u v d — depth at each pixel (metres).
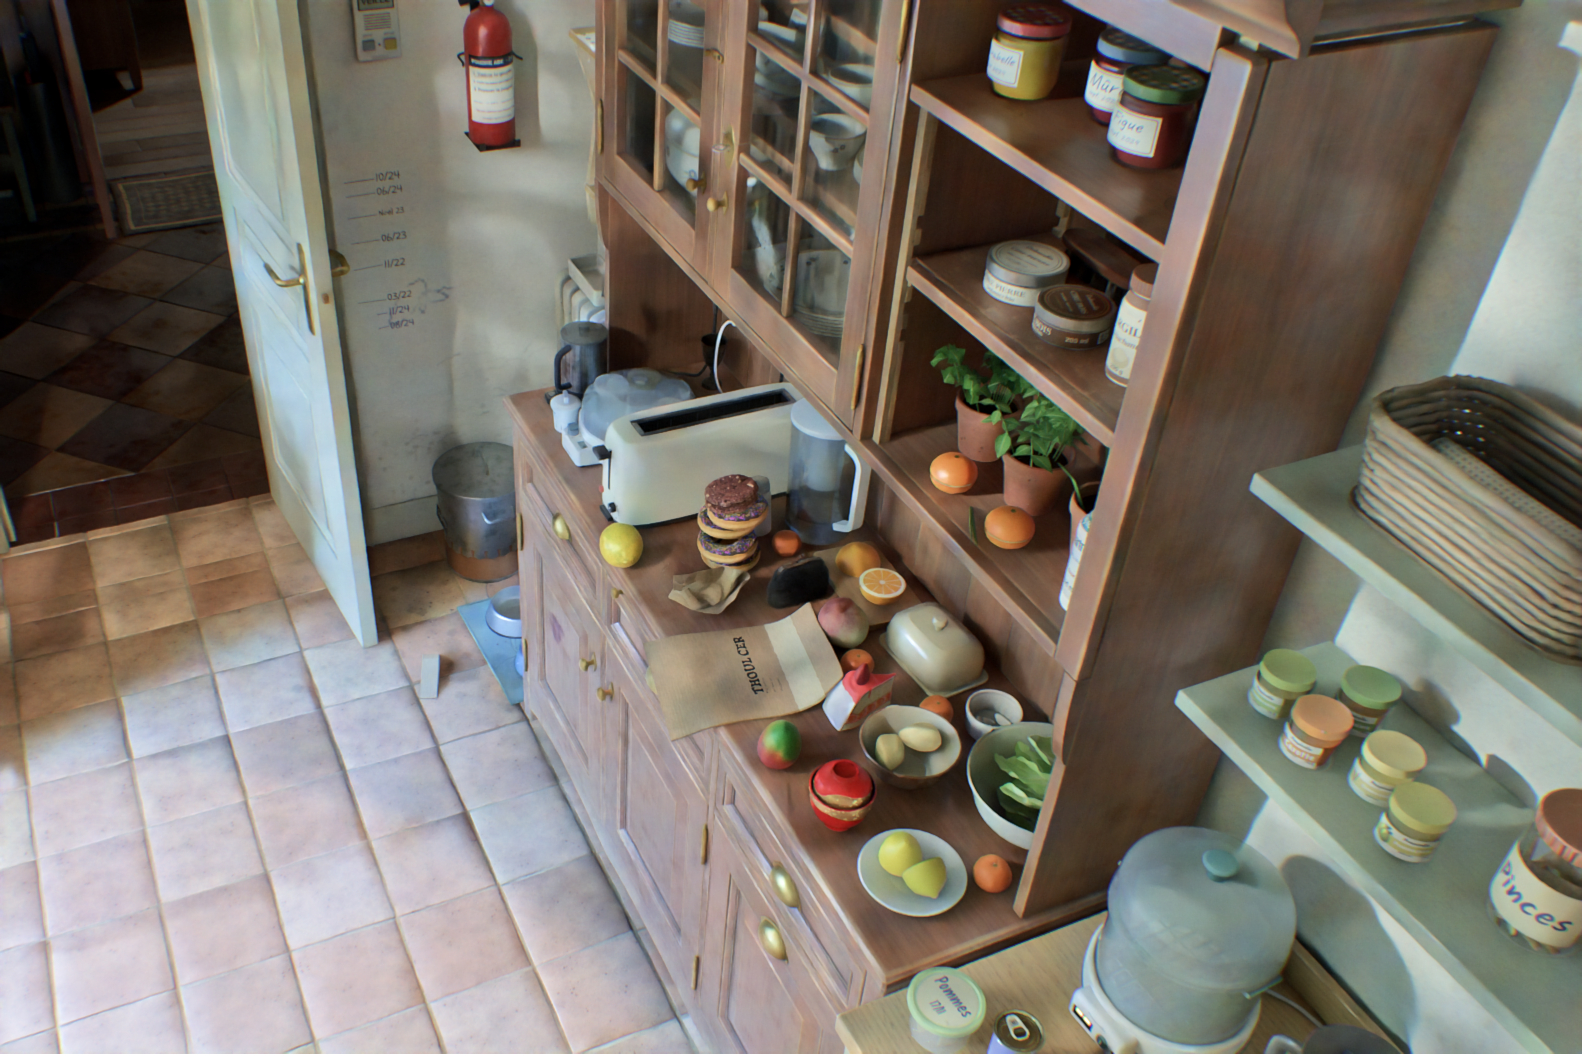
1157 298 1.365
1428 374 1.481
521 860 3.107
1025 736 2.086
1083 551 1.564
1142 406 1.420
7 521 3.884
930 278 1.778
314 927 2.951
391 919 2.979
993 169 1.797
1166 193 1.442
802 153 1.953
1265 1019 1.806
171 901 2.997
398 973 2.871
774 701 2.227
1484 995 1.309
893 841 1.957
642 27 2.497
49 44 5.415
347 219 3.391
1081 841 1.860
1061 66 1.730
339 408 3.181
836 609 2.301
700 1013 2.683
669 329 2.957
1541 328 1.354
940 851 1.985
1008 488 1.848
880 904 1.929
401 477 3.887
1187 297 1.332
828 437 2.395
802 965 2.128
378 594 3.798
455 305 3.647
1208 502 1.536
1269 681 1.545
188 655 3.588
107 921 2.953
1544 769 1.461
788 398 2.596
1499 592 1.238
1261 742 1.547
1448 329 1.447
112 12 6.345
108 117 6.314
